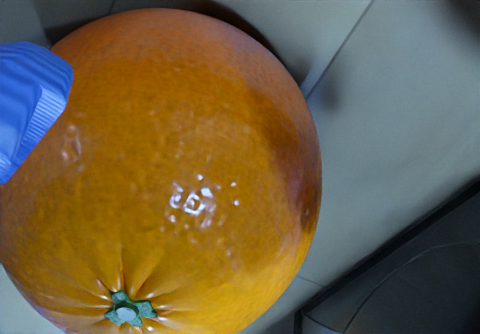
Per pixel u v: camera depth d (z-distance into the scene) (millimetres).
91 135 127
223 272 130
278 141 136
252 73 140
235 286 133
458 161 184
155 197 124
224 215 128
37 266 132
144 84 130
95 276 130
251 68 140
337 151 185
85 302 133
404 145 182
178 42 138
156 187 124
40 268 132
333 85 174
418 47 166
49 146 129
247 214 130
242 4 163
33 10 168
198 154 127
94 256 127
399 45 166
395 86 172
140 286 130
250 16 165
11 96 60
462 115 176
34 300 140
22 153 69
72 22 169
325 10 163
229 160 129
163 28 140
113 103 128
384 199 193
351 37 166
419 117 177
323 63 170
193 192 126
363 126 180
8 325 235
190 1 164
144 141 126
